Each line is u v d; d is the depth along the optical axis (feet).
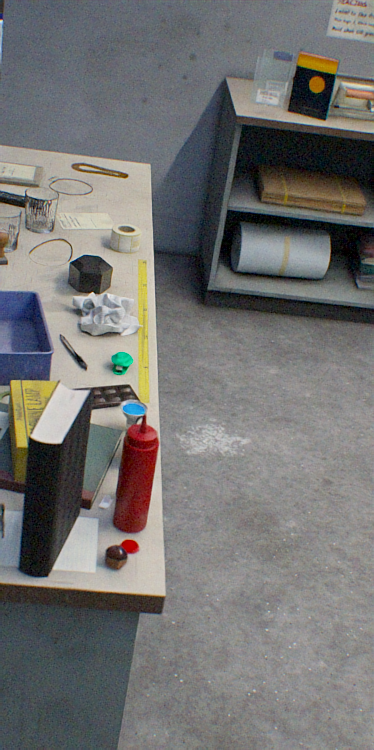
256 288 14.077
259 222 15.323
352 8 13.797
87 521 5.175
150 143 14.692
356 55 14.139
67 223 8.480
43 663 5.133
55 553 4.809
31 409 5.449
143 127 14.563
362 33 13.977
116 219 8.726
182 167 14.902
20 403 5.484
